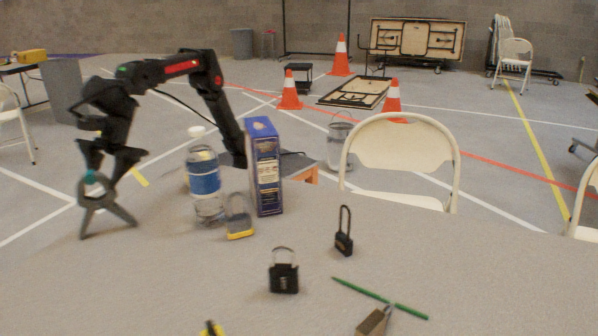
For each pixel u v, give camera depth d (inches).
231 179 37.02
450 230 27.98
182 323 20.11
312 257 25.40
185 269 24.43
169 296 22.07
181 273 24.06
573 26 208.62
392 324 19.82
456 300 21.23
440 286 22.41
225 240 27.43
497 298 21.12
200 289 22.66
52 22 446.42
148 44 382.78
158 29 367.15
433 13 246.79
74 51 449.18
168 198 33.59
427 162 50.46
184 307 21.25
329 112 156.80
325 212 30.83
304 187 35.09
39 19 457.91
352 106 162.36
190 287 22.83
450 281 22.77
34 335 18.65
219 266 24.69
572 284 21.59
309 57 305.20
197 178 26.56
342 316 20.49
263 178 28.63
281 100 165.78
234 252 26.08
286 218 30.08
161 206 32.26
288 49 310.78
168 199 33.42
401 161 51.47
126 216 28.42
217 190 27.79
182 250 26.37
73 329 19.33
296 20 295.80
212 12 328.74
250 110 162.27
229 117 41.06
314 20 288.91
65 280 23.13
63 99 143.87
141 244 27.05
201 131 25.74
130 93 27.00
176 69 31.84
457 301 21.15
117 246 26.80
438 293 21.86
